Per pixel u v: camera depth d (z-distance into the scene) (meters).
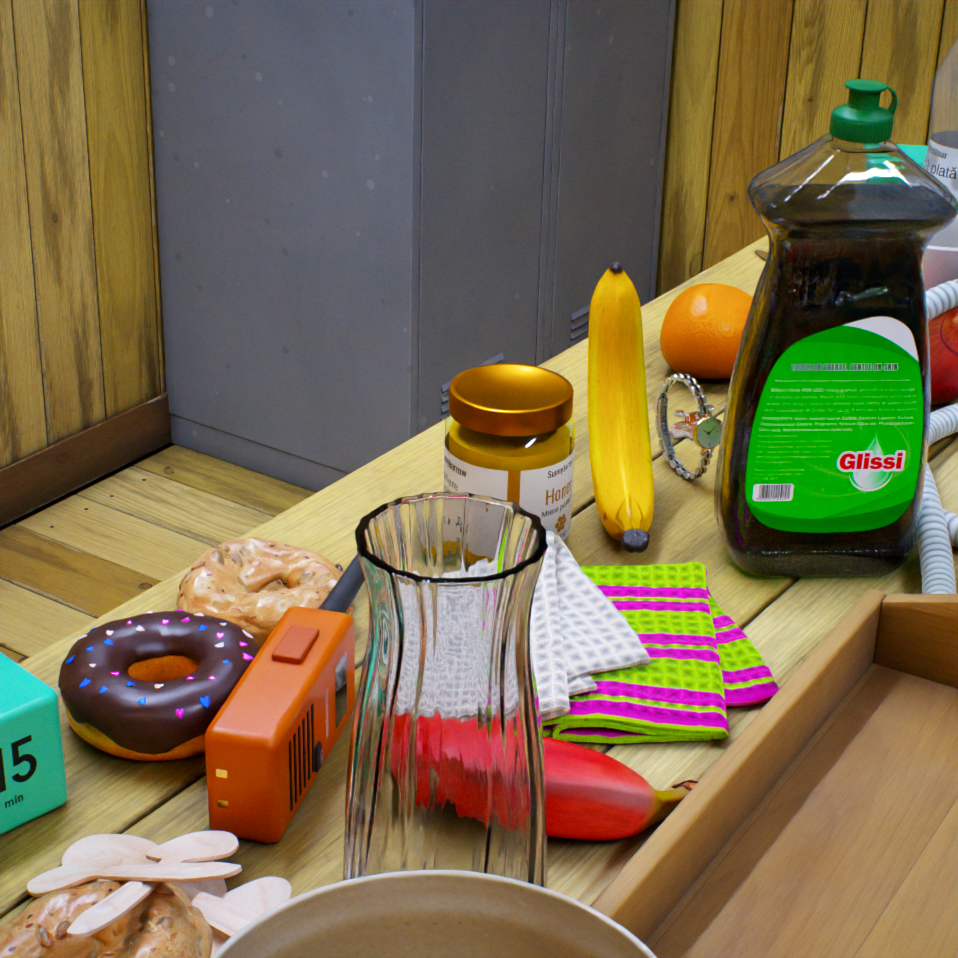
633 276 3.096
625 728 0.903
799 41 2.897
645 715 0.907
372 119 2.498
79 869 0.802
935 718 0.917
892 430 1.022
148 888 0.720
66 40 2.553
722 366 1.279
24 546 2.637
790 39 2.912
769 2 2.901
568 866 0.822
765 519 1.040
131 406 2.862
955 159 1.475
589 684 0.912
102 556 2.618
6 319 2.598
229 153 2.664
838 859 0.817
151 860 0.799
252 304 2.742
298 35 2.519
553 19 2.681
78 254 2.681
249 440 2.848
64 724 0.911
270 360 2.762
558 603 0.972
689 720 0.909
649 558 1.075
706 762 0.895
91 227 2.688
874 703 0.928
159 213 2.784
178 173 2.734
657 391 1.288
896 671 0.955
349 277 2.619
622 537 1.033
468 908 0.645
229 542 1.016
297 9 2.505
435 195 2.552
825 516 1.042
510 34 2.599
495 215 2.692
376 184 2.533
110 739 0.872
